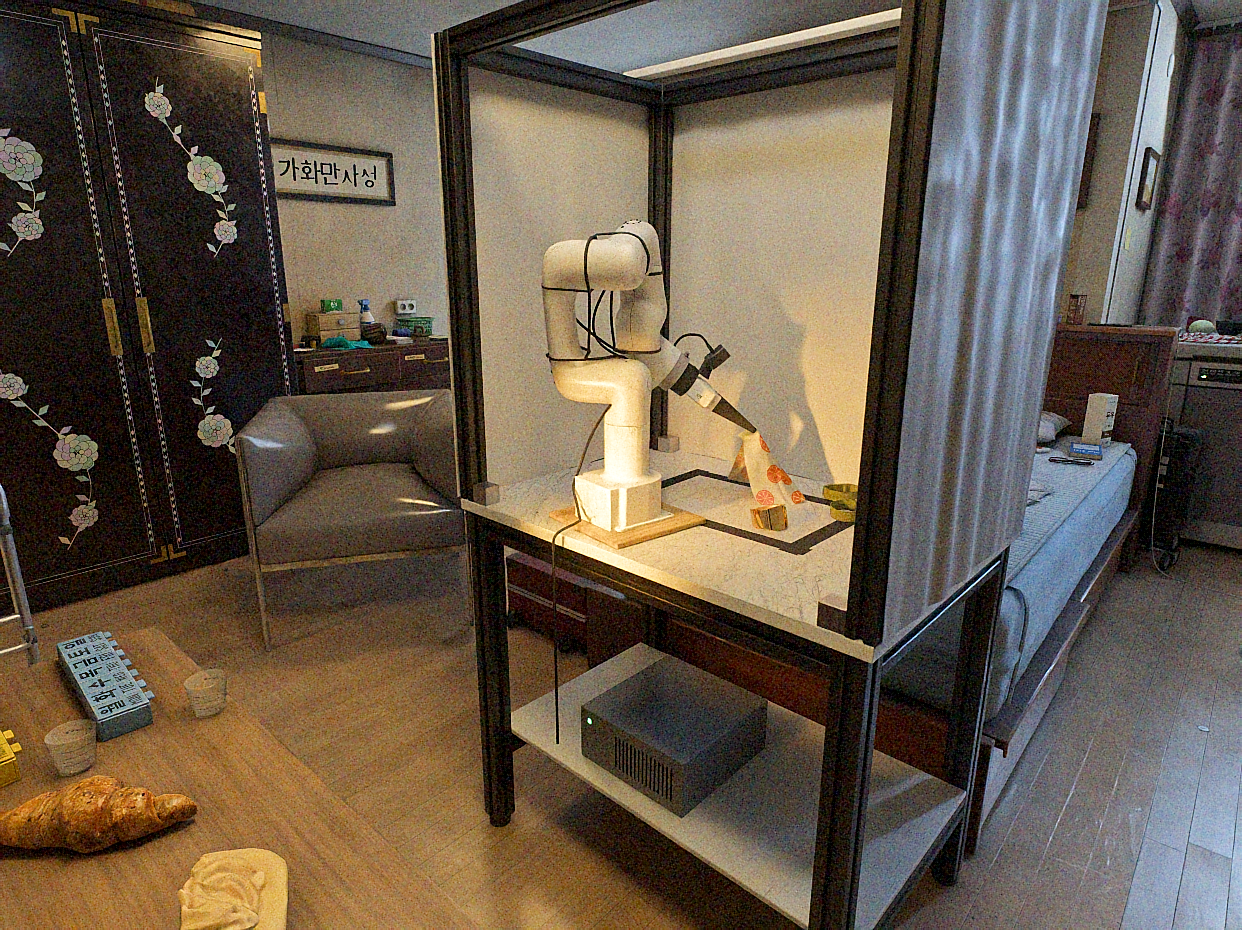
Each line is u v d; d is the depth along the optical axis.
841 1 3.142
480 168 1.377
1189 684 2.209
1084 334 2.939
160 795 0.693
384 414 2.834
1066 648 1.907
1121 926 1.404
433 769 1.839
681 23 3.431
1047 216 1.080
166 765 0.735
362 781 1.797
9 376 2.448
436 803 1.724
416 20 3.388
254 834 0.646
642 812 1.368
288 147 3.558
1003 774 1.718
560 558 1.307
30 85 2.360
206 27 2.694
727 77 1.506
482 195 1.391
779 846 1.289
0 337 2.413
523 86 1.410
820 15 3.320
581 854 1.575
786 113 1.483
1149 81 2.924
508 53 1.322
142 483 2.800
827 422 1.547
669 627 2.035
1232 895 1.473
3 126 2.329
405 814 1.690
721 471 1.656
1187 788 1.773
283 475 2.378
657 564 1.147
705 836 1.311
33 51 2.351
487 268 1.428
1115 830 1.642
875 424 0.844
